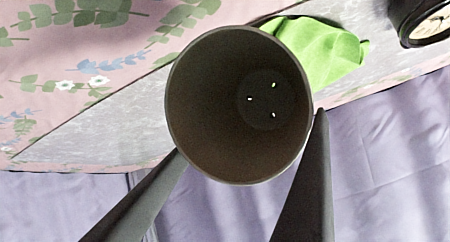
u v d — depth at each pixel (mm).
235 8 246
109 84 324
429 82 640
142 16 224
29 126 368
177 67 196
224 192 869
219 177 192
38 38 202
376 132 688
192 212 914
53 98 312
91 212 780
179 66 197
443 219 565
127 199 173
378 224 652
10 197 563
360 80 544
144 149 674
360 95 686
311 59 349
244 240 828
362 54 370
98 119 413
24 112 320
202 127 225
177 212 933
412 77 638
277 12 263
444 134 603
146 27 241
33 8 167
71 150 535
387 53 426
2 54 198
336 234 705
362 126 706
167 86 198
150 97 387
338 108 747
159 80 344
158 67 318
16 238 529
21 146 439
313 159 125
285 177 791
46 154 517
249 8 250
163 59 304
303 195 108
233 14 255
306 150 133
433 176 601
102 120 422
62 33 209
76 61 256
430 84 639
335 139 750
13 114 314
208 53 205
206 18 251
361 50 368
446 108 613
